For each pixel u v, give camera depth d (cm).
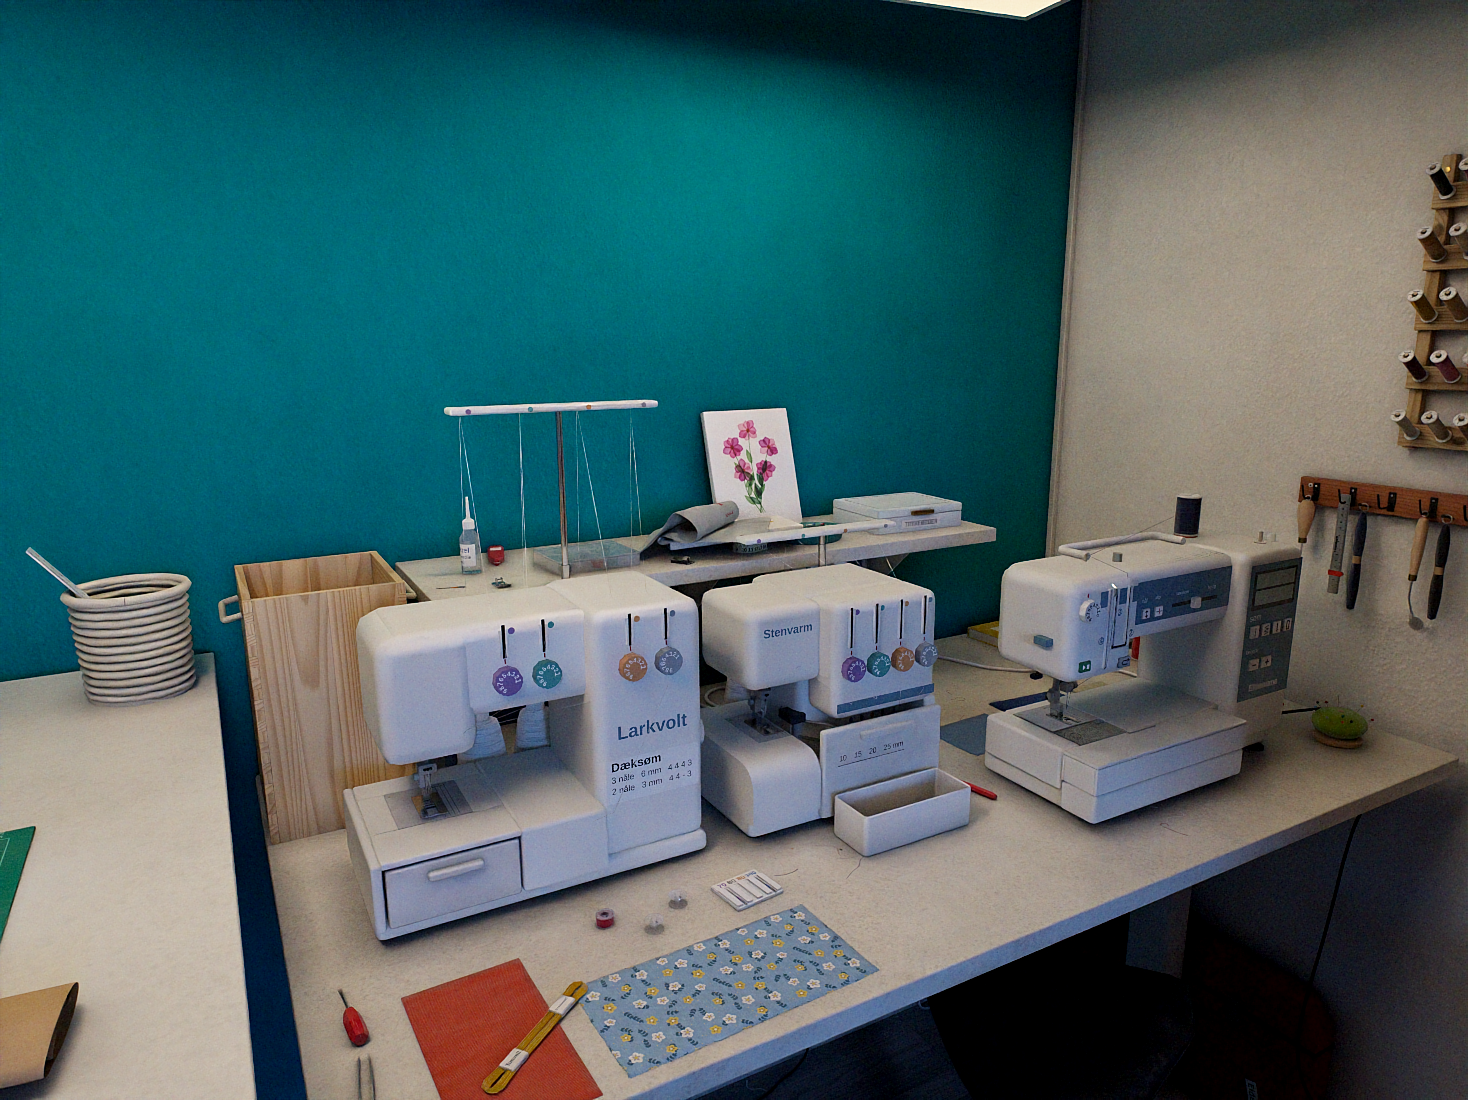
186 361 121.3
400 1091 76.4
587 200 142.2
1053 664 117.2
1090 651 116.4
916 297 174.6
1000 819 118.9
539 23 134.3
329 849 112.8
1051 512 200.5
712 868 108.2
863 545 147.8
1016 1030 117.5
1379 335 142.8
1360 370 145.7
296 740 112.9
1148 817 119.1
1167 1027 113.4
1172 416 174.6
